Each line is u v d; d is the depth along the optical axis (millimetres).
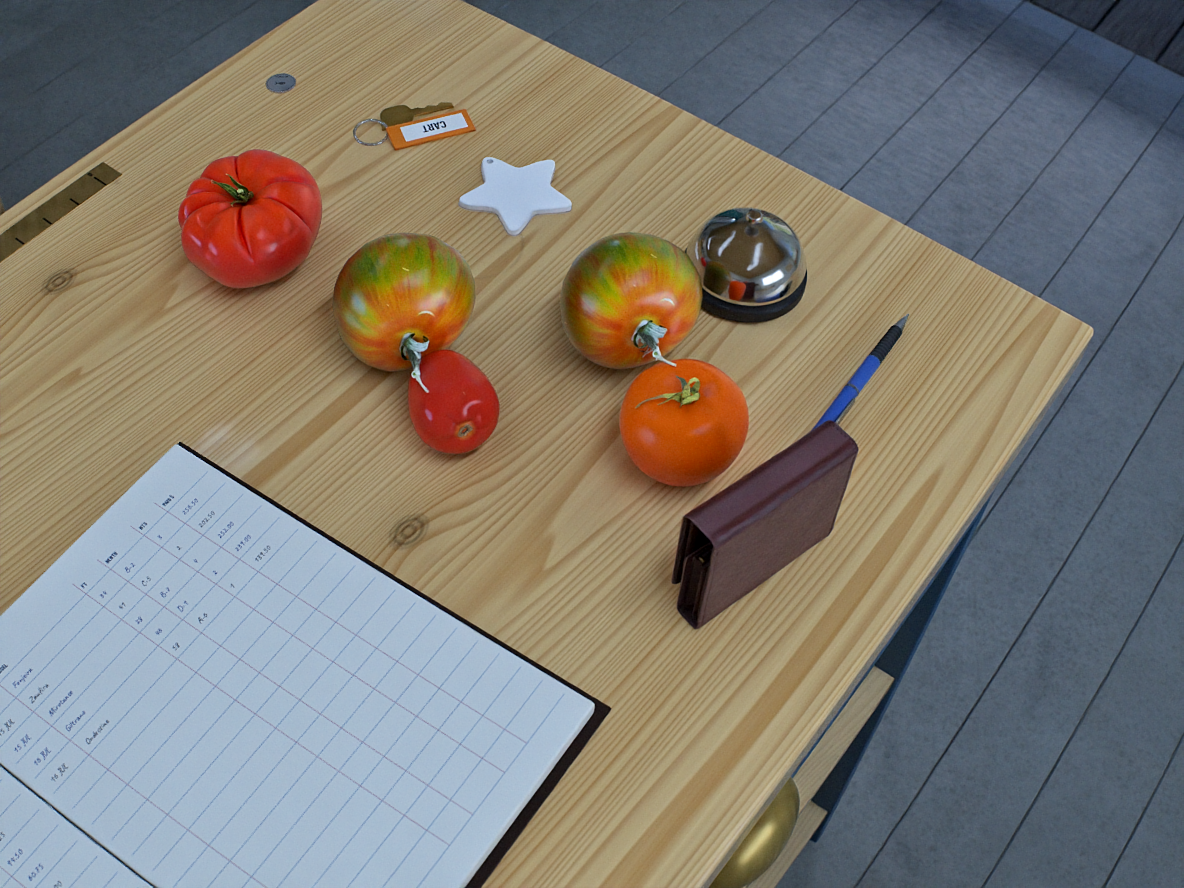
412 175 982
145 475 797
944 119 2503
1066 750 1746
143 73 2477
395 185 974
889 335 898
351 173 980
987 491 848
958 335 915
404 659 734
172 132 1000
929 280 944
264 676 723
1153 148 2496
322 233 942
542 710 720
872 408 873
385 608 752
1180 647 1846
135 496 787
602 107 1037
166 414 842
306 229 879
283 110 1020
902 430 863
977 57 2628
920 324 919
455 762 700
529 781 696
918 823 1678
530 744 708
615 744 726
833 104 2511
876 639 772
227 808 677
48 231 933
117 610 742
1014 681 1805
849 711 1284
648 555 798
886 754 1734
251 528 779
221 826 671
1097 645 1843
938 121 2499
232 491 793
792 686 751
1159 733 1765
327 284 914
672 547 802
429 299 820
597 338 835
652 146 1013
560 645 760
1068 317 931
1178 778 1725
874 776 1715
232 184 891
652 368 806
